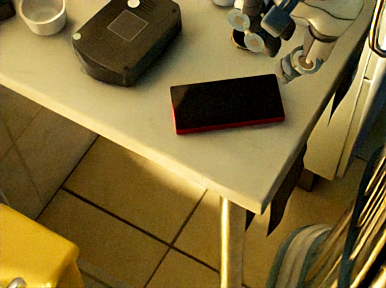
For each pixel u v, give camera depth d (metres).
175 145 0.803
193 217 1.748
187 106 0.815
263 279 1.673
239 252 0.984
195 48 0.866
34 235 1.066
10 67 0.855
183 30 0.879
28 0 0.873
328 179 1.679
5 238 1.064
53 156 1.682
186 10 0.894
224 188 0.786
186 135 0.809
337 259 1.119
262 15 0.712
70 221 1.744
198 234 1.727
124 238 1.723
